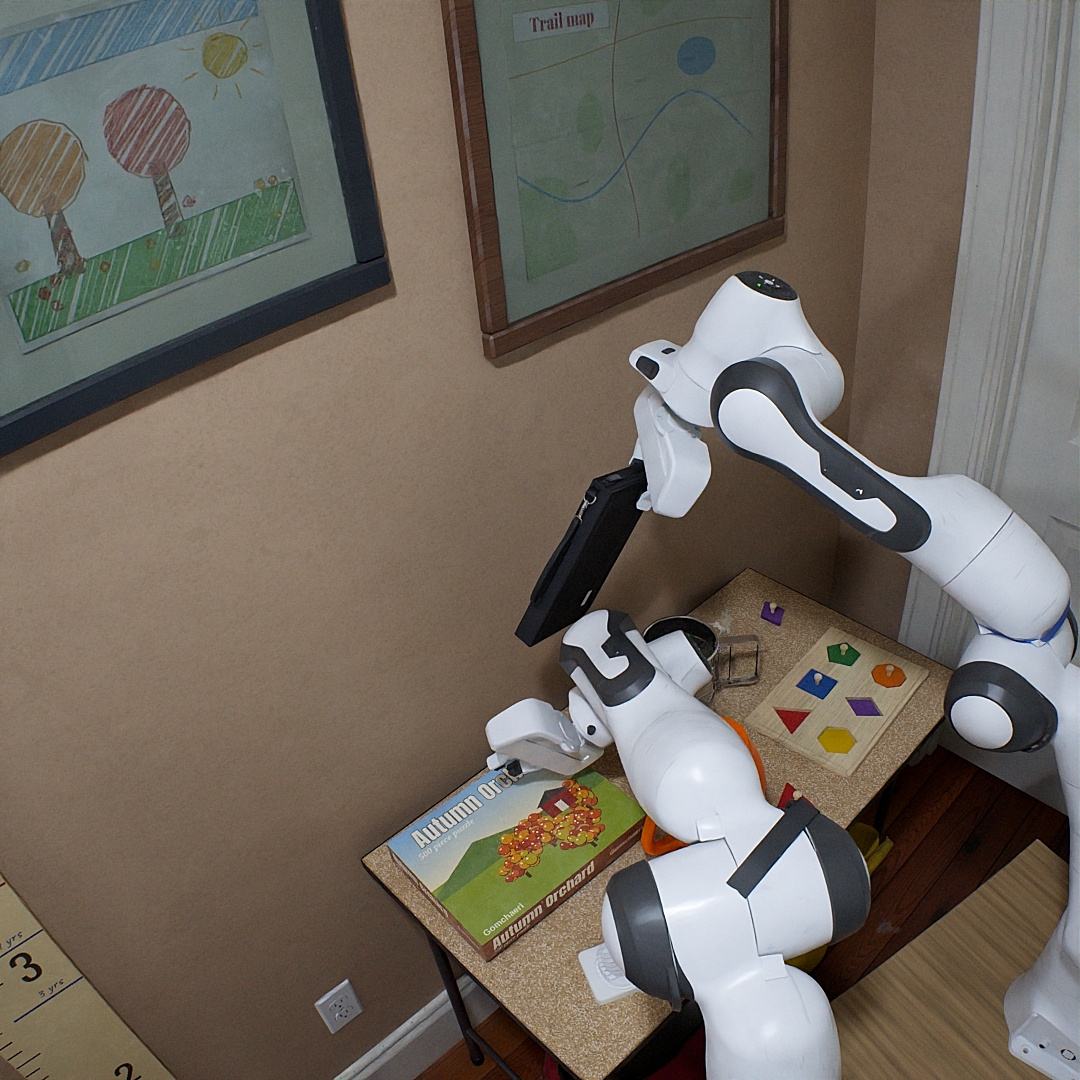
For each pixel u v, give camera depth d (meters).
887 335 1.737
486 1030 1.778
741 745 0.772
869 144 1.564
